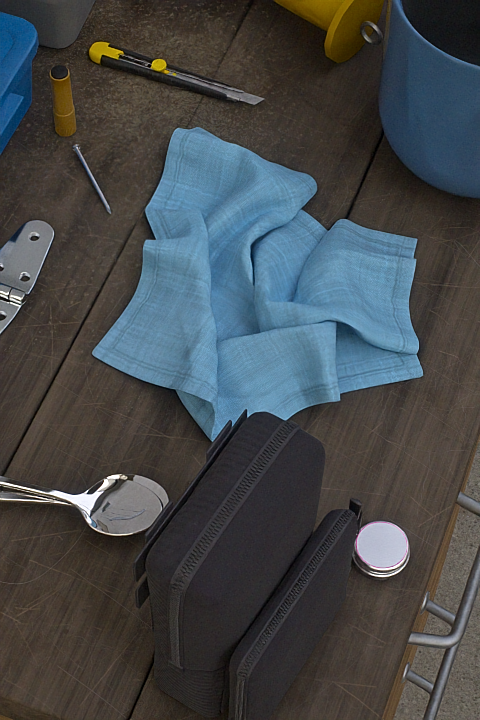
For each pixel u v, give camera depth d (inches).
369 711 38.36
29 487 40.78
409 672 59.80
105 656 39.01
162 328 43.56
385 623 39.62
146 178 47.27
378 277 44.64
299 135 48.29
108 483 41.18
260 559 33.16
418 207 46.85
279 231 45.80
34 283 44.97
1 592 39.89
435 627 76.07
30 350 43.86
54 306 44.68
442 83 42.26
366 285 44.52
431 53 41.72
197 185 46.92
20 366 43.57
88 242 45.93
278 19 50.95
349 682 38.75
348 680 38.78
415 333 44.40
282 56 50.07
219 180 46.66
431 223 46.54
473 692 74.32
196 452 42.19
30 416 42.75
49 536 40.77
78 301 44.79
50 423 42.60
